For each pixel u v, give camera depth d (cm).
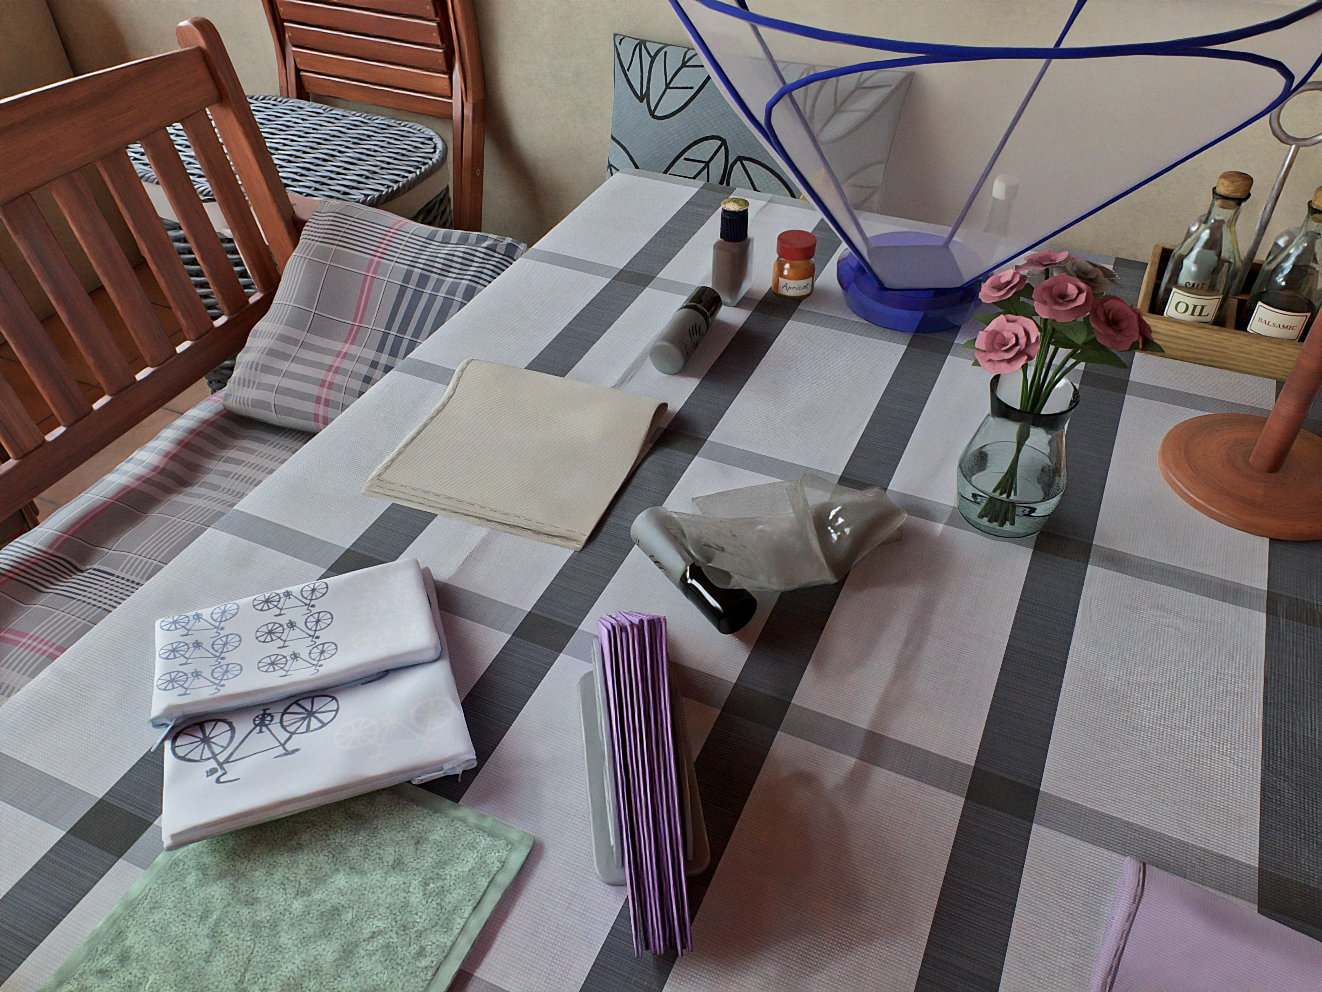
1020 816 64.1
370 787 63.6
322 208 149.1
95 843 63.3
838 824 63.7
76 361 242.4
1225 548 81.5
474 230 213.5
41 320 255.6
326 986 56.3
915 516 84.5
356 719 67.5
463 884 60.5
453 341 103.9
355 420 94.3
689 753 66.9
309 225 146.7
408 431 93.2
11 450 126.3
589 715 69.2
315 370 138.2
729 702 70.6
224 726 67.6
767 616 76.4
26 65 236.5
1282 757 67.3
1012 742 68.1
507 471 88.5
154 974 57.0
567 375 99.7
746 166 176.4
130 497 134.3
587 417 92.8
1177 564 80.2
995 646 74.2
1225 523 83.1
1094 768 66.7
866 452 90.7
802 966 57.3
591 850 62.5
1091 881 61.0
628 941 58.4
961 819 64.0
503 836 62.8
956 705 70.4
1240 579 79.0
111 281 135.0
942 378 99.0
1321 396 96.2
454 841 62.6
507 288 111.7
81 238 131.3
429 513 85.1
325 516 84.7
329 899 60.0
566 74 195.7
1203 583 78.7
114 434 136.9
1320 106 150.2
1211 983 55.9
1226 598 77.6
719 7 75.7
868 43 69.9
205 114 144.7
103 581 122.7
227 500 132.9
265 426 145.2
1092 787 65.6
